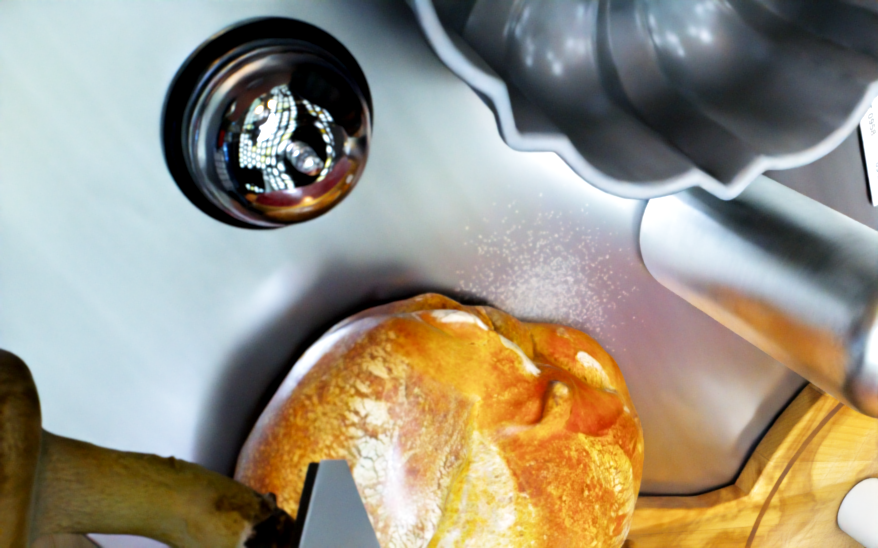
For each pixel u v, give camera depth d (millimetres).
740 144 449
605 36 470
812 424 675
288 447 411
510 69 425
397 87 424
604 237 530
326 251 436
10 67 319
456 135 452
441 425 427
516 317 517
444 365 432
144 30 346
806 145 459
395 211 449
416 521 421
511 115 360
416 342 426
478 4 424
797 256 471
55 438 146
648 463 622
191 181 374
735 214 500
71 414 388
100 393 393
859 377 450
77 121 344
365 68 411
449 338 443
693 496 658
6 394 132
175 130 362
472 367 442
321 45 384
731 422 653
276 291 428
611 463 487
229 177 358
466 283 490
